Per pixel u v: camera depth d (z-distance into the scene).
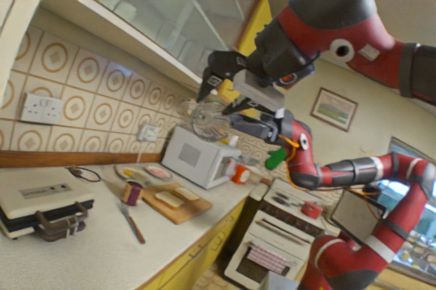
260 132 0.493
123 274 0.438
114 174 0.942
